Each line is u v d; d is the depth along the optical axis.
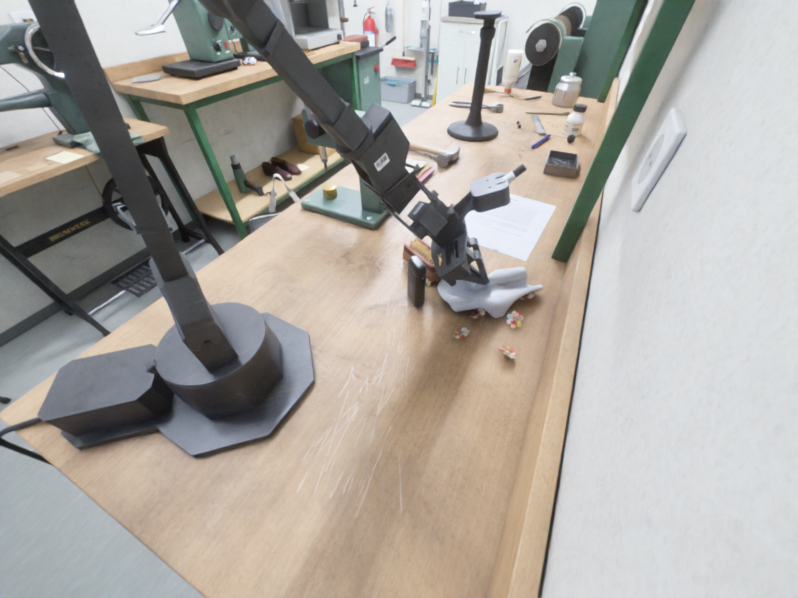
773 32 0.202
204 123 2.072
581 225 0.546
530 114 1.193
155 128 1.477
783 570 0.088
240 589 0.288
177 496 0.338
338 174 0.850
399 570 0.298
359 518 0.326
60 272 1.672
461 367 0.448
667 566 0.129
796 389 0.104
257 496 0.339
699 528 0.121
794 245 0.126
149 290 1.692
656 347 0.205
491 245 0.639
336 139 0.324
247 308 0.410
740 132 0.199
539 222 0.696
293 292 0.548
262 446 0.374
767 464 0.104
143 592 0.953
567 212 0.726
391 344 0.474
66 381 0.369
